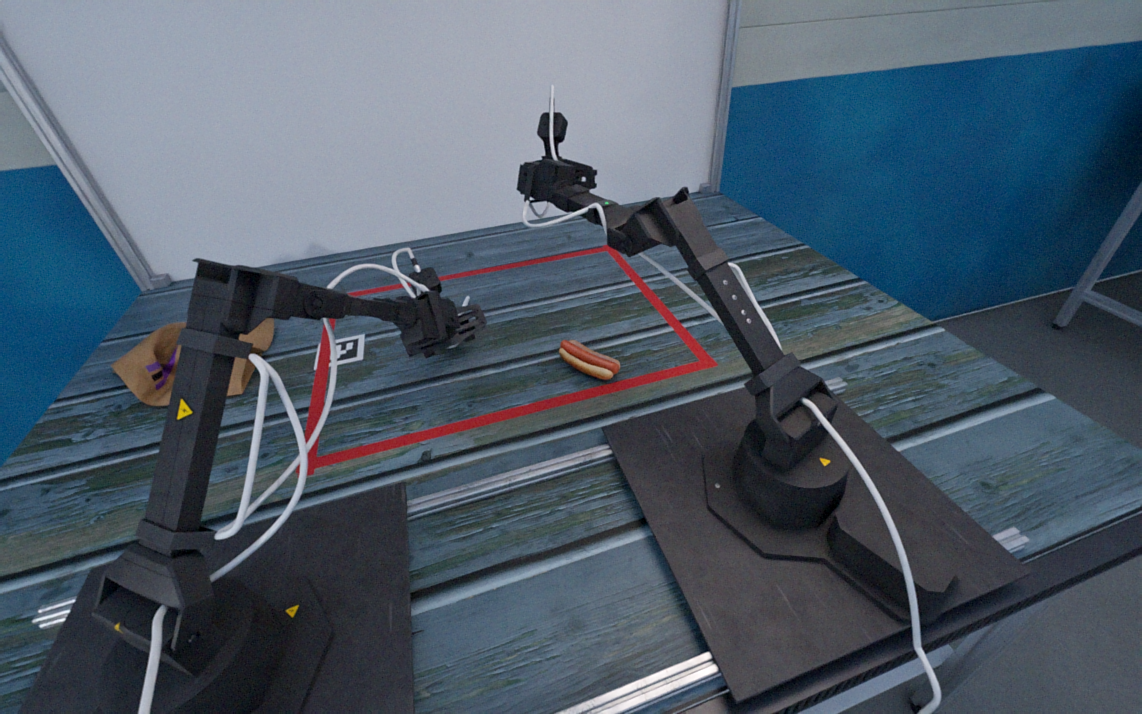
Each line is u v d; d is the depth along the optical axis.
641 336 0.992
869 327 0.980
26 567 0.645
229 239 1.268
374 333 1.045
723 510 0.625
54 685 0.508
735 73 1.484
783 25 1.446
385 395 0.885
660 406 0.830
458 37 1.181
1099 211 2.373
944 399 0.812
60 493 0.741
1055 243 2.413
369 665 0.509
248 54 1.078
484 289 1.173
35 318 1.305
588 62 1.301
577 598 0.580
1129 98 2.014
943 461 0.713
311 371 0.951
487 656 0.535
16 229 1.187
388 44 1.146
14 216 1.172
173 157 1.137
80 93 1.028
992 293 2.493
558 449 0.764
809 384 0.585
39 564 0.648
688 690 0.499
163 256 1.242
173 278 1.277
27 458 0.802
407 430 0.812
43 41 0.970
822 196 1.837
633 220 0.609
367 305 0.592
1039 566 0.588
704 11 1.321
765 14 1.413
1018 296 2.575
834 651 0.499
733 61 1.390
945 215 2.082
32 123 1.009
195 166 1.160
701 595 0.550
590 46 1.282
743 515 0.618
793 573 0.565
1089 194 2.280
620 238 0.641
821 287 1.110
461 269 1.260
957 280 2.352
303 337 1.045
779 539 0.590
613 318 1.049
